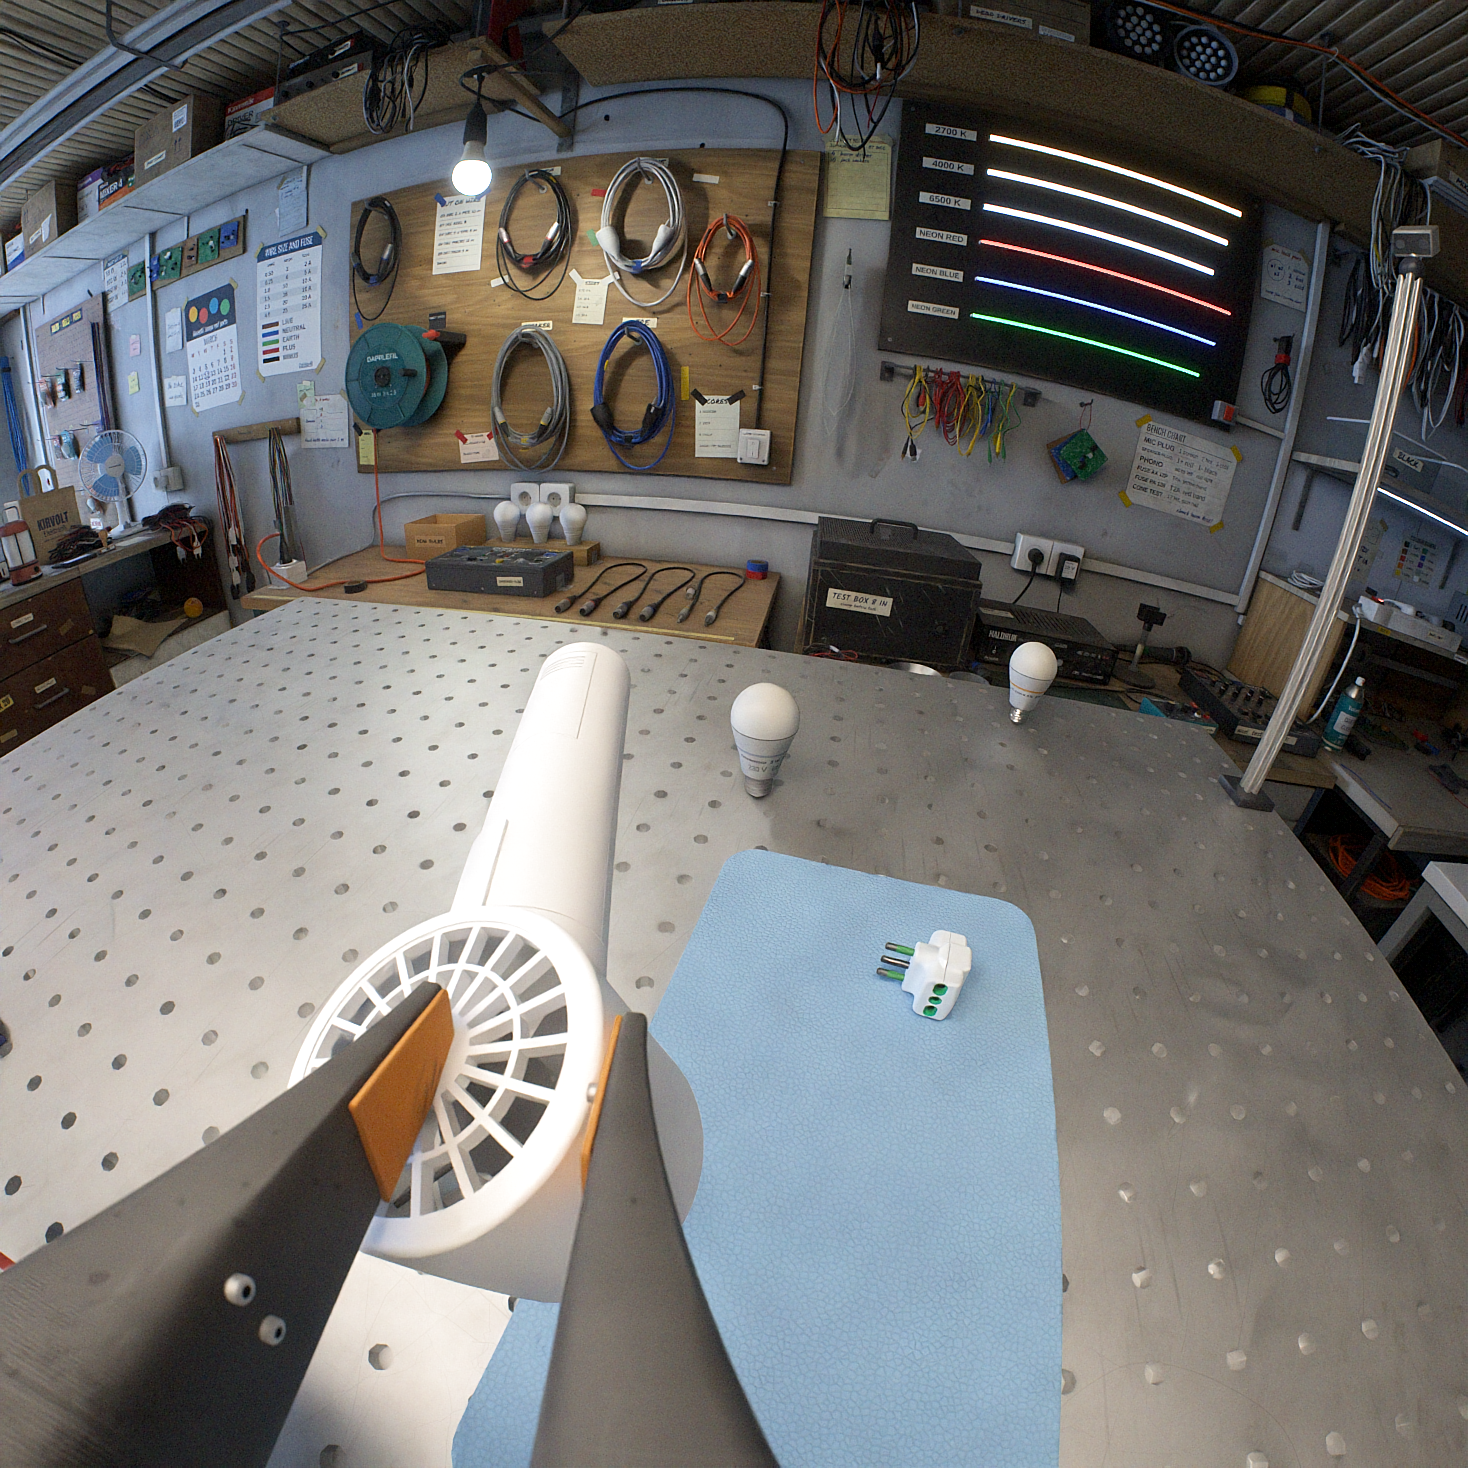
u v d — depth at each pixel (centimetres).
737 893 43.5
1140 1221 22.0
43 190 77.4
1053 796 58.3
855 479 134.9
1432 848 74.3
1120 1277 19.6
